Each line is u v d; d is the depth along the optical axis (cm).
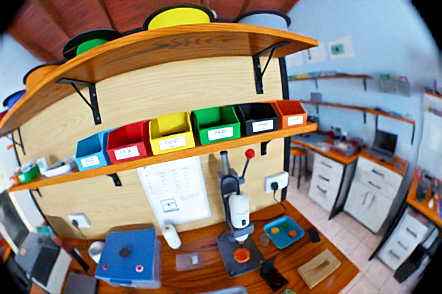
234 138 36.8
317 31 141.4
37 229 67.7
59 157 38.9
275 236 51.7
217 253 48.9
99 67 26.4
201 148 34.7
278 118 37.7
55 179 25.9
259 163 61.5
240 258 43.2
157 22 24.2
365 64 94.6
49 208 40.9
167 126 47.0
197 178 55.7
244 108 51.6
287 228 54.0
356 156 107.7
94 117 39.8
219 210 63.7
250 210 68.4
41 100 22.5
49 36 73.6
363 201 99.4
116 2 102.7
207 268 42.7
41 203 38.4
